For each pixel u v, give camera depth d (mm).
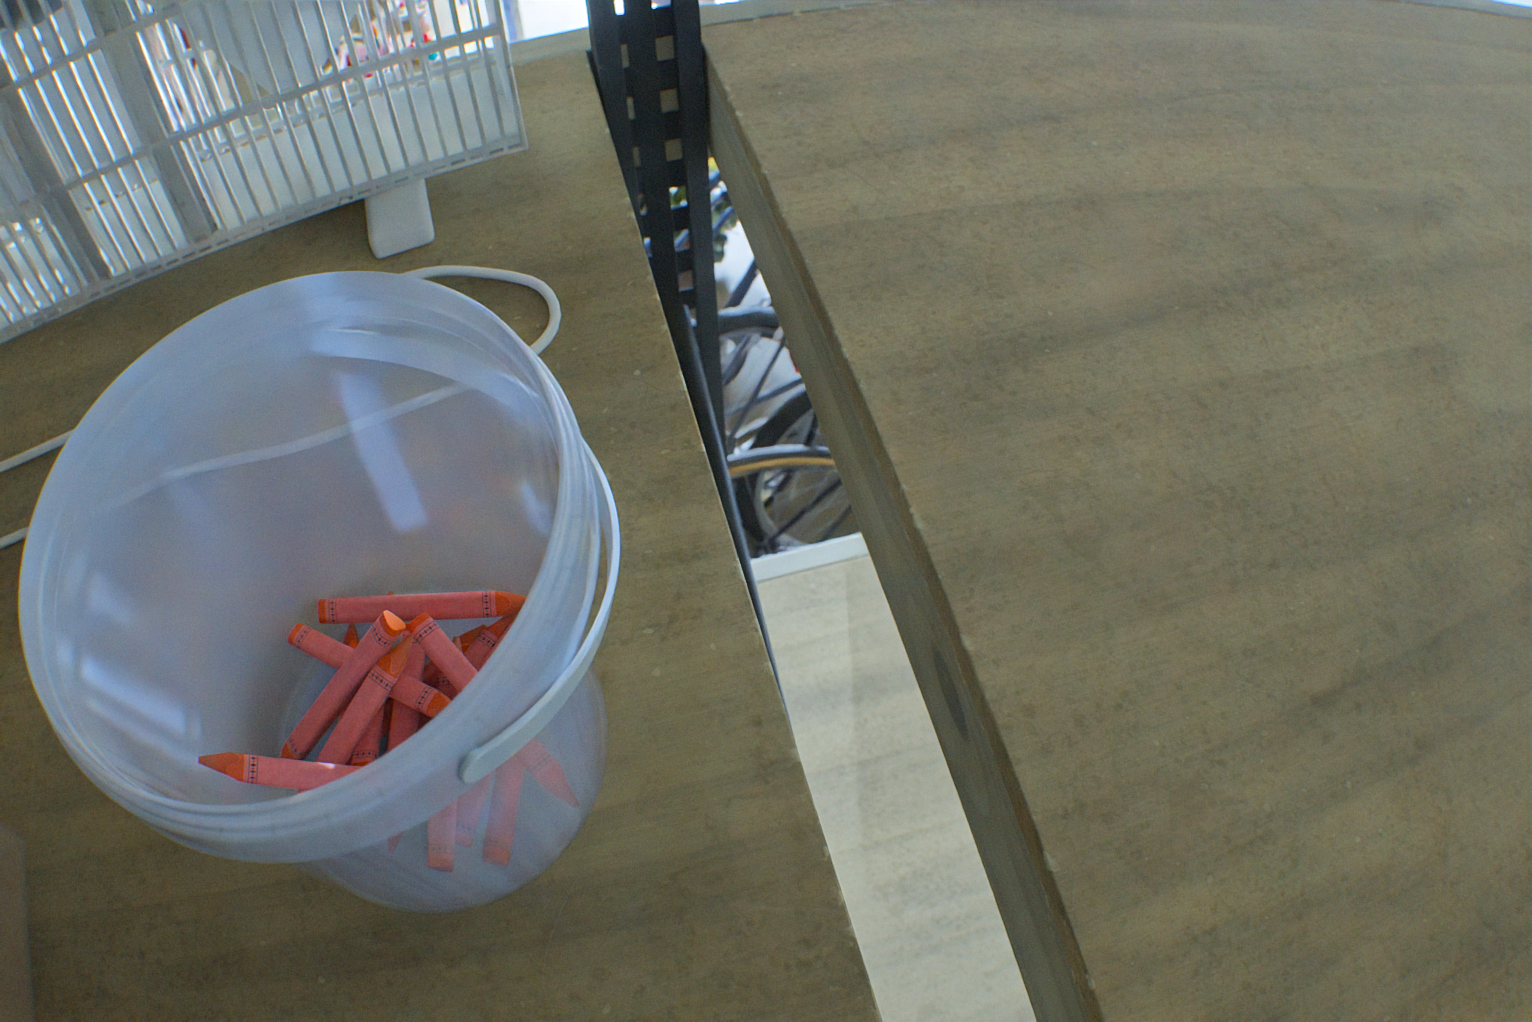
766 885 407
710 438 927
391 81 663
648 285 584
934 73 697
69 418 549
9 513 511
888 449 520
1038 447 519
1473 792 407
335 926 395
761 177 643
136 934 386
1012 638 464
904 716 1358
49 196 501
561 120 673
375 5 606
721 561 488
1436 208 637
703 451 521
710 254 882
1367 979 366
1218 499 501
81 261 557
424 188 620
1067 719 442
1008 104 678
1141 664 454
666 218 886
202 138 698
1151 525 494
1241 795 418
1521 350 562
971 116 669
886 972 1177
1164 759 429
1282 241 607
